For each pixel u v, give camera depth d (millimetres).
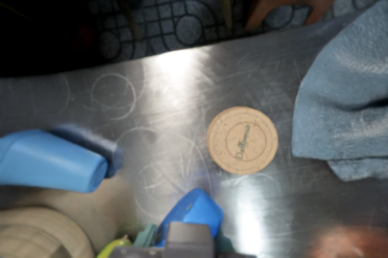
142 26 993
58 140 281
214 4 957
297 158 288
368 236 295
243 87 280
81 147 291
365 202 289
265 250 309
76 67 1042
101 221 322
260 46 271
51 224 302
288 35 267
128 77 289
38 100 303
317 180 290
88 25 923
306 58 269
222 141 284
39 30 814
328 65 257
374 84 234
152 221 316
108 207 318
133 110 295
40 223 298
